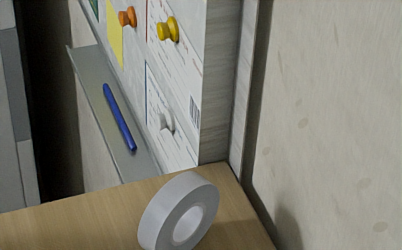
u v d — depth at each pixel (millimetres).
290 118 598
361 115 493
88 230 655
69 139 1816
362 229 525
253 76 652
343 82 506
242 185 736
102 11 1117
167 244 608
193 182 601
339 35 498
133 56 997
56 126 1997
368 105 482
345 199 539
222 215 672
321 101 542
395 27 436
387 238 495
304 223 615
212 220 645
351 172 522
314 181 581
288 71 583
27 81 2374
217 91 665
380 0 444
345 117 514
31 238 647
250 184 714
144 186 693
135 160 1008
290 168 619
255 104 661
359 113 495
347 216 542
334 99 523
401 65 438
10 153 1579
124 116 1068
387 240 496
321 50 526
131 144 1015
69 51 1156
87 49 1174
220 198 686
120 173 979
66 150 1910
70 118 1727
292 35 564
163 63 866
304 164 592
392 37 441
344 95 509
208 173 707
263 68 628
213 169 711
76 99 1587
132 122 1060
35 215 665
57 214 667
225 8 610
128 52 1018
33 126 2496
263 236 656
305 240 621
